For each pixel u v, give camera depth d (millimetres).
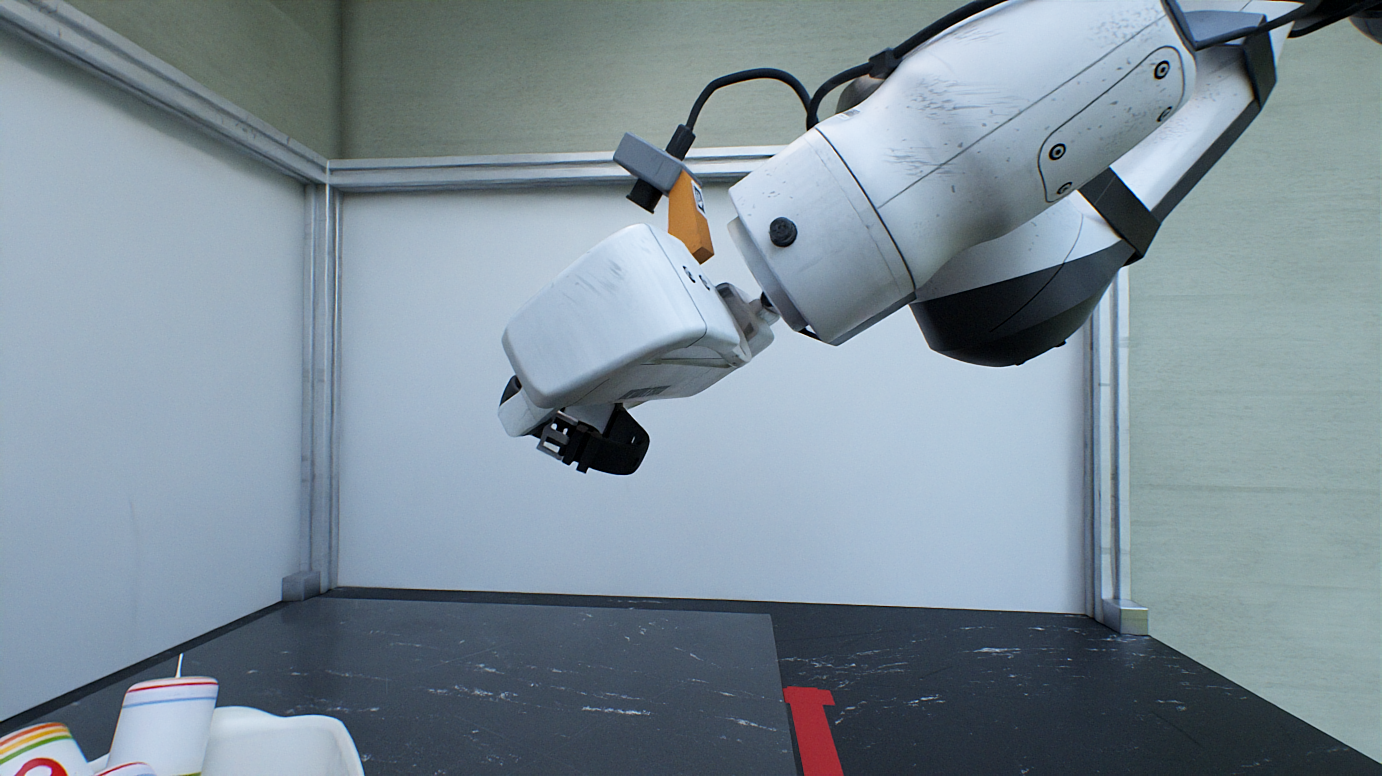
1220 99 349
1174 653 770
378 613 890
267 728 448
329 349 998
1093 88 222
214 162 828
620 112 1100
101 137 683
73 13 618
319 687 659
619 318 222
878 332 946
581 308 225
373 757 530
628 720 592
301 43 1055
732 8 1080
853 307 268
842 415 949
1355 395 964
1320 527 966
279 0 1006
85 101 667
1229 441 982
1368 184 966
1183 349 991
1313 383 970
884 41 1050
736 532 962
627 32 1100
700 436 969
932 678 691
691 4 1088
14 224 602
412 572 1011
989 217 250
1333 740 574
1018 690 664
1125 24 217
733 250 969
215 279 829
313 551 996
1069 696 652
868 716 606
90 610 673
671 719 594
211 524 825
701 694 645
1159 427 993
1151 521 993
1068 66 221
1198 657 982
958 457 931
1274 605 971
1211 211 990
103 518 686
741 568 960
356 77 1157
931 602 932
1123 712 620
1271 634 971
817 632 827
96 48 639
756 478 960
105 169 687
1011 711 619
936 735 572
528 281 1000
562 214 996
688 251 276
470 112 1131
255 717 450
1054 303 316
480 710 610
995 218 250
